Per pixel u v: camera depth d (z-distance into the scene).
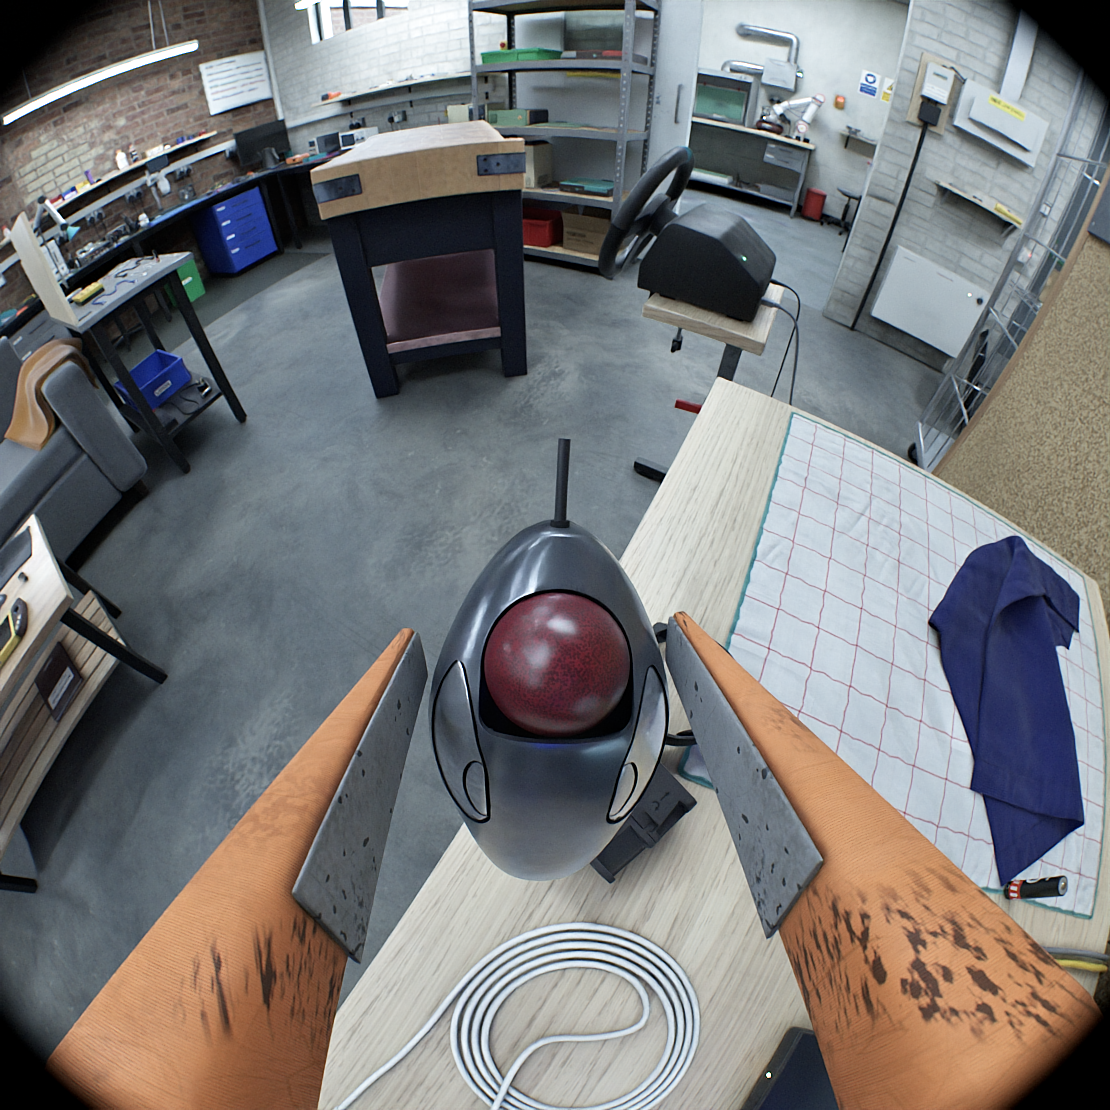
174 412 1.408
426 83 2.013
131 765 0.832
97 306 0.876
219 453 1.495
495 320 1.550
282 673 1.020
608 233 0.589
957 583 0.282
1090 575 0.338
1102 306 0.325
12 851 0.582
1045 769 0.193
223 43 1.564
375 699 0.075
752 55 2.817
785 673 0.262
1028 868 0.162
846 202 3.674
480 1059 0.138
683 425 1.546
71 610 0.677
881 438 1.571
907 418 1.674
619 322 1.979
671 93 1.588
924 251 1.588
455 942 0.179
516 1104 0.122
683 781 0.229
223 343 2.049
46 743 0.685
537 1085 0.131
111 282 1.041
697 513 0.335
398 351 1.503
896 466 0.375
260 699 0.977
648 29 1.323
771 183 3.854
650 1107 0.119
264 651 1.051
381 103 2.195
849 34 2.080
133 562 1.202
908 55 0.860
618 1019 0.154
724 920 0.183
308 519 1.300
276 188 2.957
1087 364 0.379
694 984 0.163
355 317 1.339
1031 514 0.506
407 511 1.315
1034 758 0.202
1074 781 0.174
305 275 2.550
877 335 2.103
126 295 0.895
